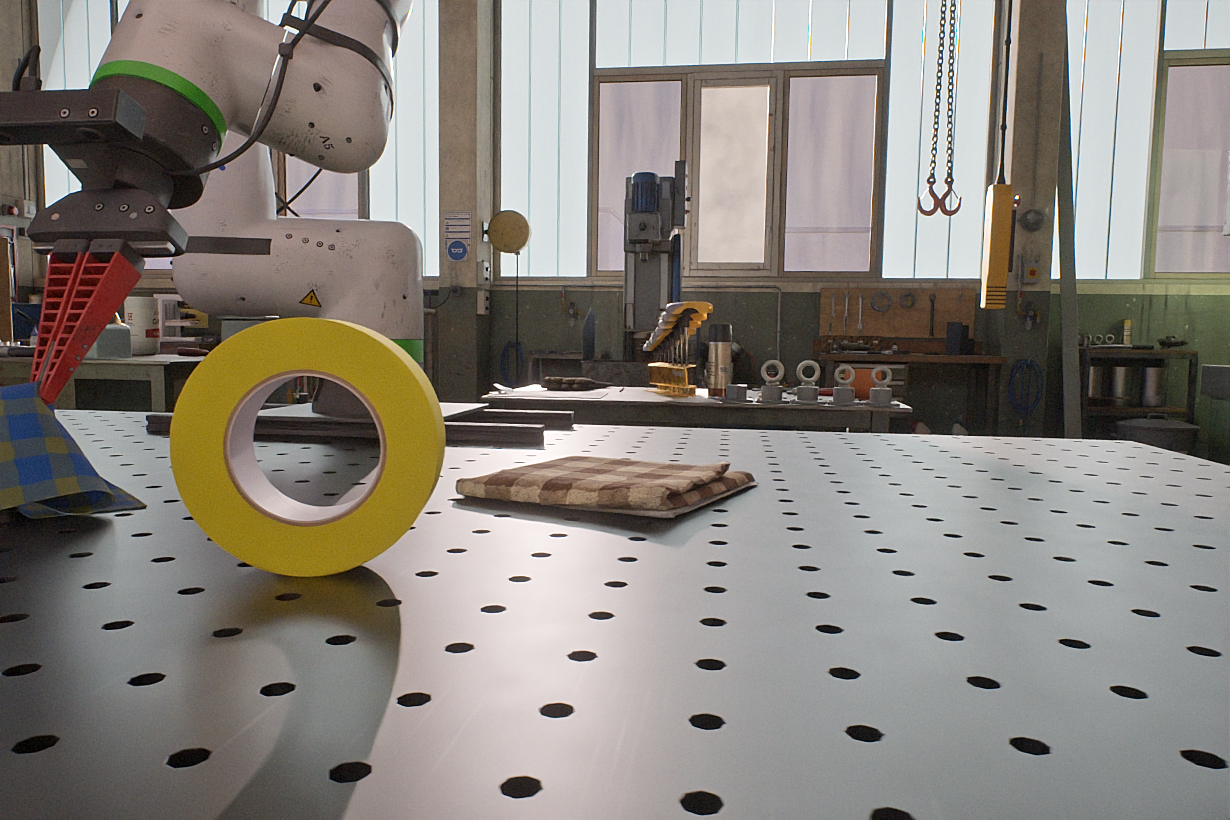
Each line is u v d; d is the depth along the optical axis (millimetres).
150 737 265
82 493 599
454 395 6371
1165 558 506
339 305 1065
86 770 244
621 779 244
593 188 6513
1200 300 5896
